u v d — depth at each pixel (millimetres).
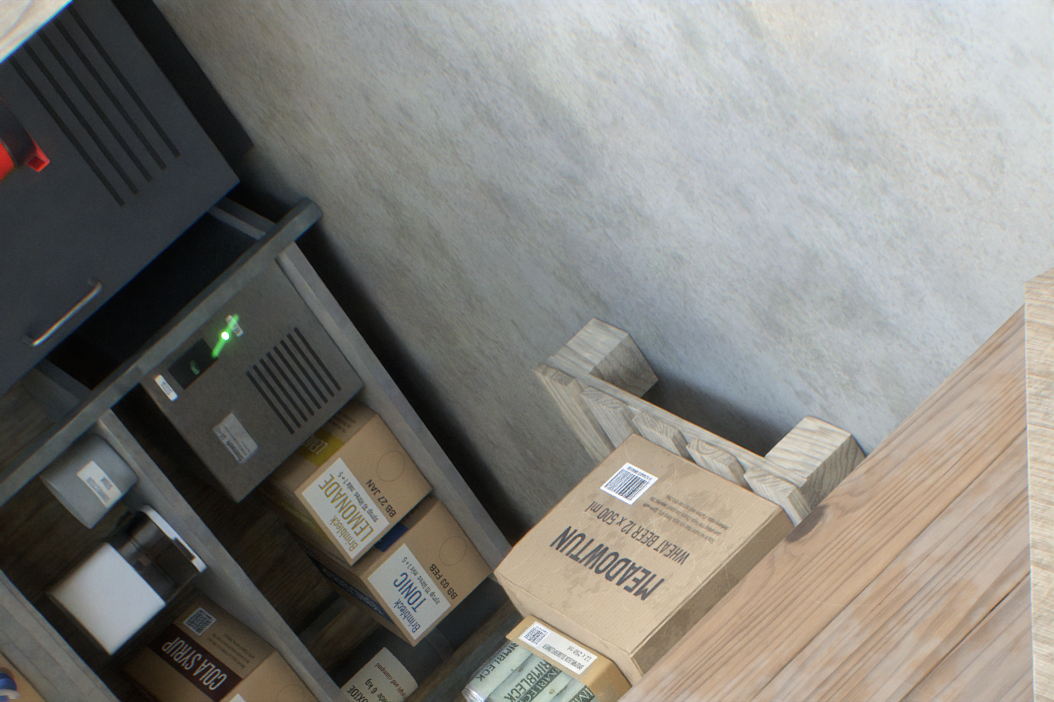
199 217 4485
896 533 1735
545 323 4014
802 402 3405
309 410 4754
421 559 5066
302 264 4551
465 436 4948
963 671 1579
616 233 3470
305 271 4559
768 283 3187
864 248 2893
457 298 4285
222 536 5249
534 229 3719
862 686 1629
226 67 4320
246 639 5026
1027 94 2374
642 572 3410
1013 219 2573
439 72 3536
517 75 3319
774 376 3413
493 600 5464
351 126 4028
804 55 2657
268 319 4644
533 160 3507
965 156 2552
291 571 5365
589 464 4423
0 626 4668
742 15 2699
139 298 4652
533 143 3458
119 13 4285
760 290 3225
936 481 1753
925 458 1782
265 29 3998
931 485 1753
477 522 4949
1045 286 1814
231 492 4730
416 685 5448
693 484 3481
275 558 5333
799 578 1765
